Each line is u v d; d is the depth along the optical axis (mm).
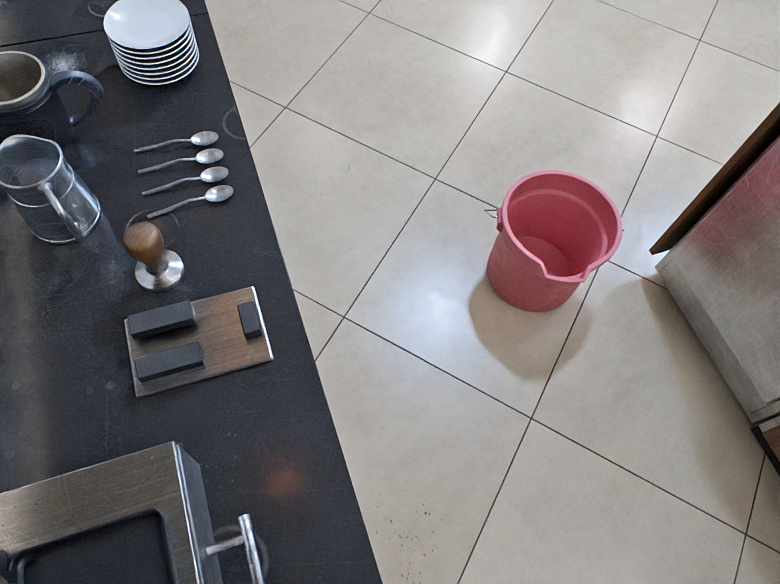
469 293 1793
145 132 832
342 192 1939
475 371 1678
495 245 1727
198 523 535
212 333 690
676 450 1607
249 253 751
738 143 2143
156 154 815
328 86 2154
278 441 645
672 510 1534
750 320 1481
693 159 2095
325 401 668
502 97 2181
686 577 1462
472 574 1436
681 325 1785
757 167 1346
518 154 2059
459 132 2089
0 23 913
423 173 1998
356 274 1800
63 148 810
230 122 849
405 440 1576
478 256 1856
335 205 1914
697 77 2291
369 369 1662
